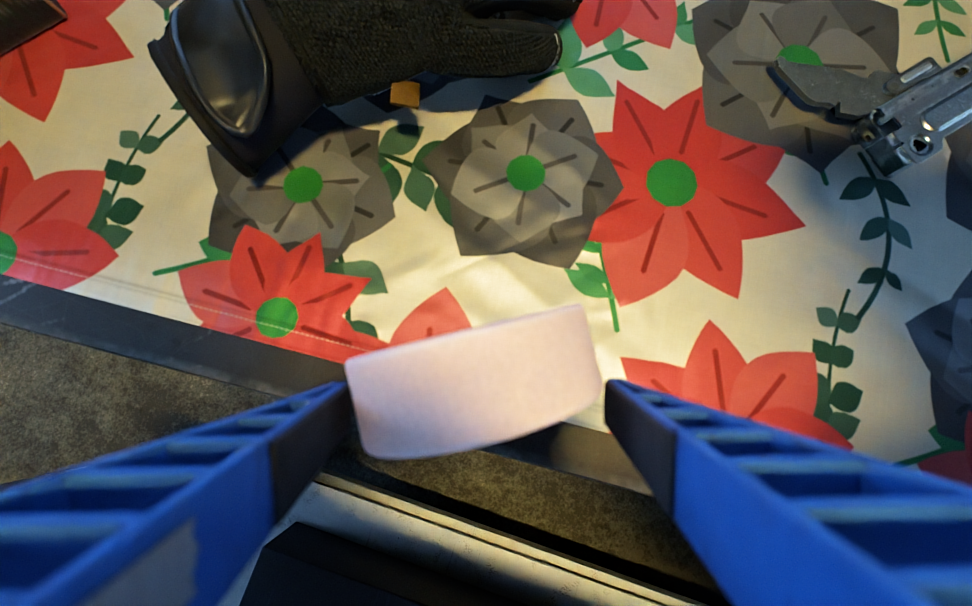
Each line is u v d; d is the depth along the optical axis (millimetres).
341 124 247
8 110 243
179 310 226
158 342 224
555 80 256
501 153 247
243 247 233
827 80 249
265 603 534
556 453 219
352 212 238
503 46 207
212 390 819
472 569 640
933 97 239
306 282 230
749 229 243
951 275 241
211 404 814
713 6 268
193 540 55
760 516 54
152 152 241
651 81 258
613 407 111
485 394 90
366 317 228
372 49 193
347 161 243
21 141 240
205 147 242
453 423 90
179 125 244
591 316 231
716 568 64
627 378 226
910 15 271
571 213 241
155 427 804
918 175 252
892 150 238
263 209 237
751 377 228
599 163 247
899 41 268
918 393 229
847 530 51
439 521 665
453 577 637
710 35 265
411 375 92
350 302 229
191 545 54
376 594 539
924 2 273
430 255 235
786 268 239
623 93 256
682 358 229
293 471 82
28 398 807
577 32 262
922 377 230
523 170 245
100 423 803
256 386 221
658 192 245
